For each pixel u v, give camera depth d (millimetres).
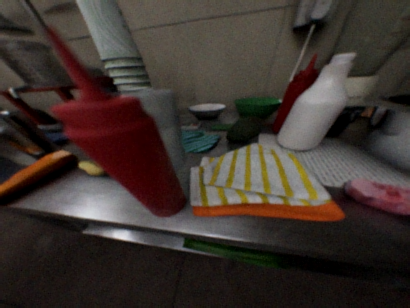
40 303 581
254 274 618
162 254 713
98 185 228
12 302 591
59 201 202
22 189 227
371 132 213
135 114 74
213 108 570
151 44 476
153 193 117
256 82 518
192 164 264
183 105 638
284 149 289
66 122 65
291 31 402
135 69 251
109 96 72
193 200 173
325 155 259
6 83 691
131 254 723
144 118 79
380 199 147
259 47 440
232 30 419
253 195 167
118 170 87
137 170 91
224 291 576
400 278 476
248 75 505
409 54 402
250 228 148
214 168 227
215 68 503
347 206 164
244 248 573
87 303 572
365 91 319
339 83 202
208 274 629
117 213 177
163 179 113
